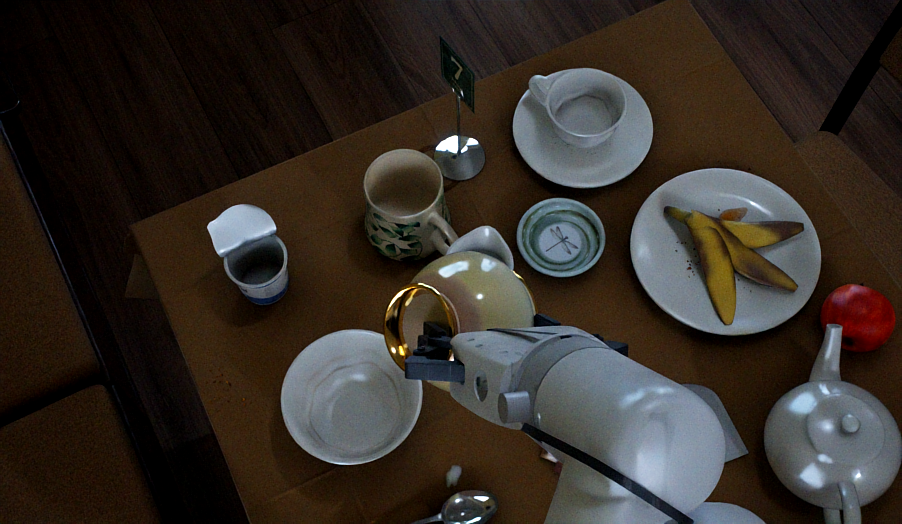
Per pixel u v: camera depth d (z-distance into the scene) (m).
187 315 1.240
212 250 1.273
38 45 2.327
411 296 0.885
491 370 0.739
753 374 1.196
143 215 2.154
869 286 1.236
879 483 1.077
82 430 1.492
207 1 2.367
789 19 2.313
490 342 0.773
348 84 2.272
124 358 2.031
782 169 1.300
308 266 1.262
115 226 2.146
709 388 1.190
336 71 2.286
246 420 1.187
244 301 1.245
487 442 1.170
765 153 1.310
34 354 1.539
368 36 2.322
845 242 1.259
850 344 1.179
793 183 1.292
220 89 2.274
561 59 1.373
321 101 2.256
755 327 1.196
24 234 1.617
